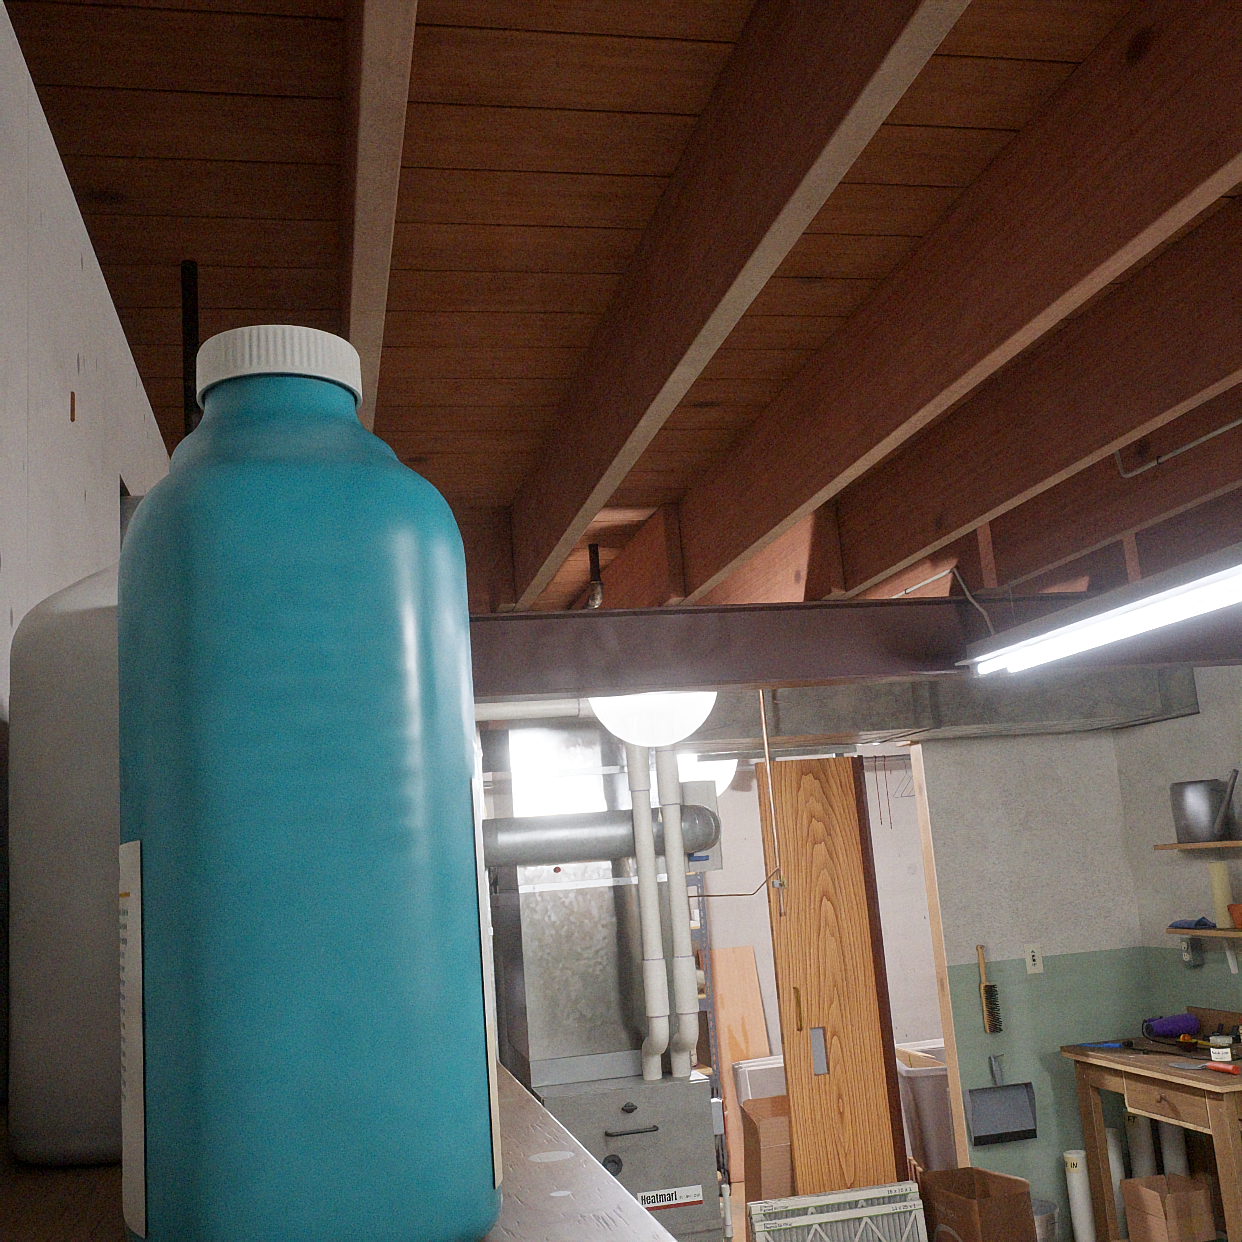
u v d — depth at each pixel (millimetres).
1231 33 1268
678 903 4206
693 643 3337
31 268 914
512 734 4464
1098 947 5348
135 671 386
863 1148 4959
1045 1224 4801
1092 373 2227
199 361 470
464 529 3336
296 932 359
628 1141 4076
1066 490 3059
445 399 2420
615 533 3496
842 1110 4970
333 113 1498
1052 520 3121
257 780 364
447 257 1867
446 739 390
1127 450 2825
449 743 391
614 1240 371
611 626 3302
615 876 4445
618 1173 4049
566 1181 445
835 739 4938
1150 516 2756
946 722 4774
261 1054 351
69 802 554
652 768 4536
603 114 1542
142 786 377
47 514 937
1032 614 3547
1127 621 2726
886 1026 5002
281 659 372
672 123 1572
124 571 402
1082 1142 5180
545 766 4467
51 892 548
